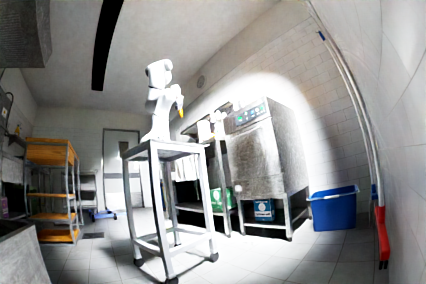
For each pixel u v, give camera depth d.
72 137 2.916
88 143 3.170
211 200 1.649
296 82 1.437
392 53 0.127
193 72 2.934
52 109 2.620
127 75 2.596
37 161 0.949
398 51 0.104
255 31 1.826
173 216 1.094
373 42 0.186
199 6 1.549
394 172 0.314
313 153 1.306
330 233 0.810
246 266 0.727
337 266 0.455
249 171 1.192
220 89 2.369
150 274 0.687
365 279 0.275
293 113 1.408
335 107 1.136
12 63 0.739
